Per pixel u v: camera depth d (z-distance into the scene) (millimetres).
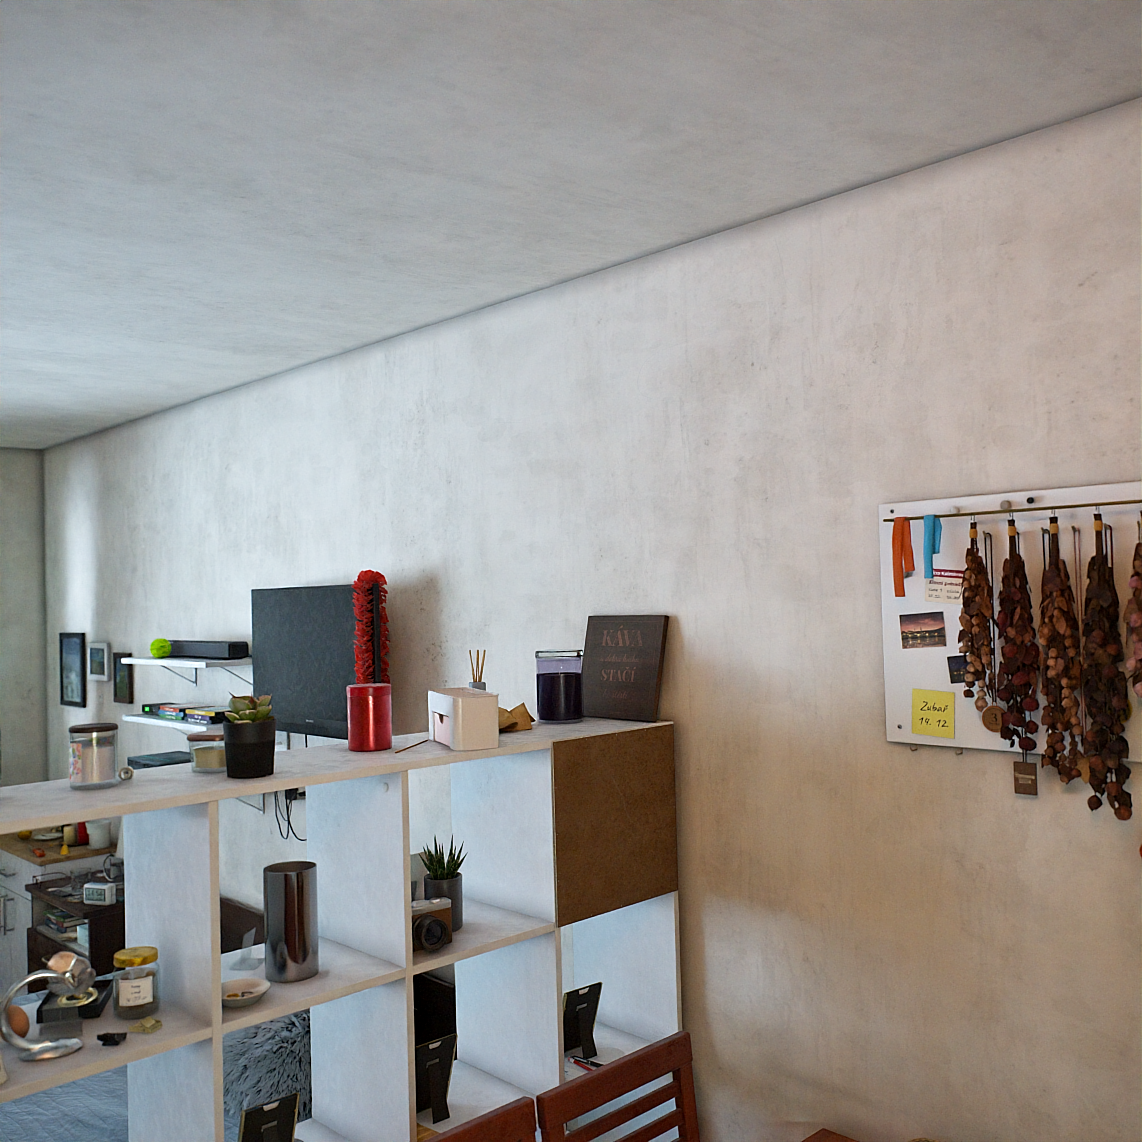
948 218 2076
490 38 1582
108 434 4919
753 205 2296
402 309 3040
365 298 2920
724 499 2454
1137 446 1837
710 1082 2482
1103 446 1876
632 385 2653
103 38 1553
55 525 5384
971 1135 2044
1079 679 1839
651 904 2561
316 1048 2216
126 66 1635
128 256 2518
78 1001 1821
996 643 1990
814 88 1768
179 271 2641
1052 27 1594
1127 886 1848
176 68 1645
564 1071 2398
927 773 2106
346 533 3544
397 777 2018
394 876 2024
